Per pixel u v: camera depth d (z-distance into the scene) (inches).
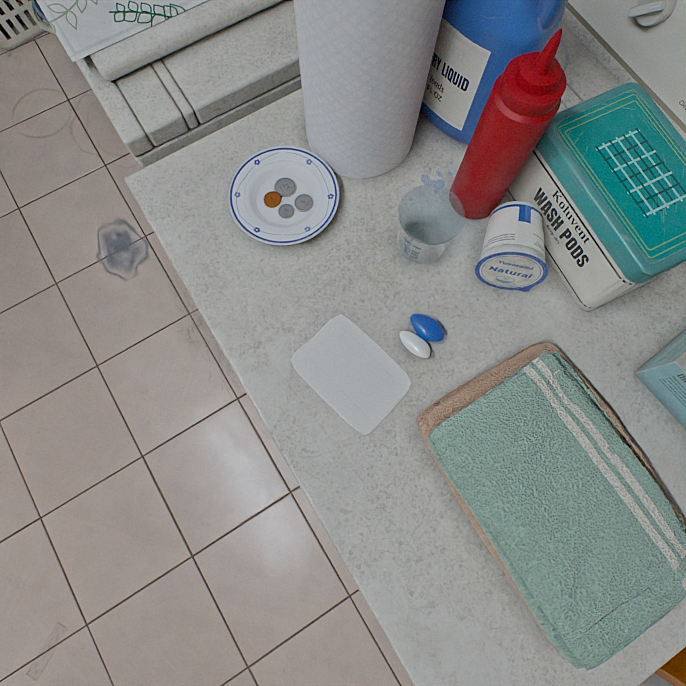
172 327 55.90
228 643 47.22
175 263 19.32
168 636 47.33
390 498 16.98
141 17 21.42
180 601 48.18
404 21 13.29
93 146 62.40
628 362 18.40
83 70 21.85
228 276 19.19
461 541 16.62
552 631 14.50
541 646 15.78
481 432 15.32
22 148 62.18
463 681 15.48
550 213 18.06
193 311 56.53
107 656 46.81
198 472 51.56
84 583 48.54
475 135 16.23
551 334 18.67
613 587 14.28
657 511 14.82
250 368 18.19
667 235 15.34
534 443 15.31
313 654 47.04
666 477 17.26
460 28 16.33
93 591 48.35
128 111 21.26
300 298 18.97
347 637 47.47
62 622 47.57
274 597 48.37
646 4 18.90
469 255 19.54
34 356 54.80
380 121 17.08
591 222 16.16
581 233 16.93
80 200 60.24
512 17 15.17
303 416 17.73
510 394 15.68
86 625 47.59
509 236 17.26
